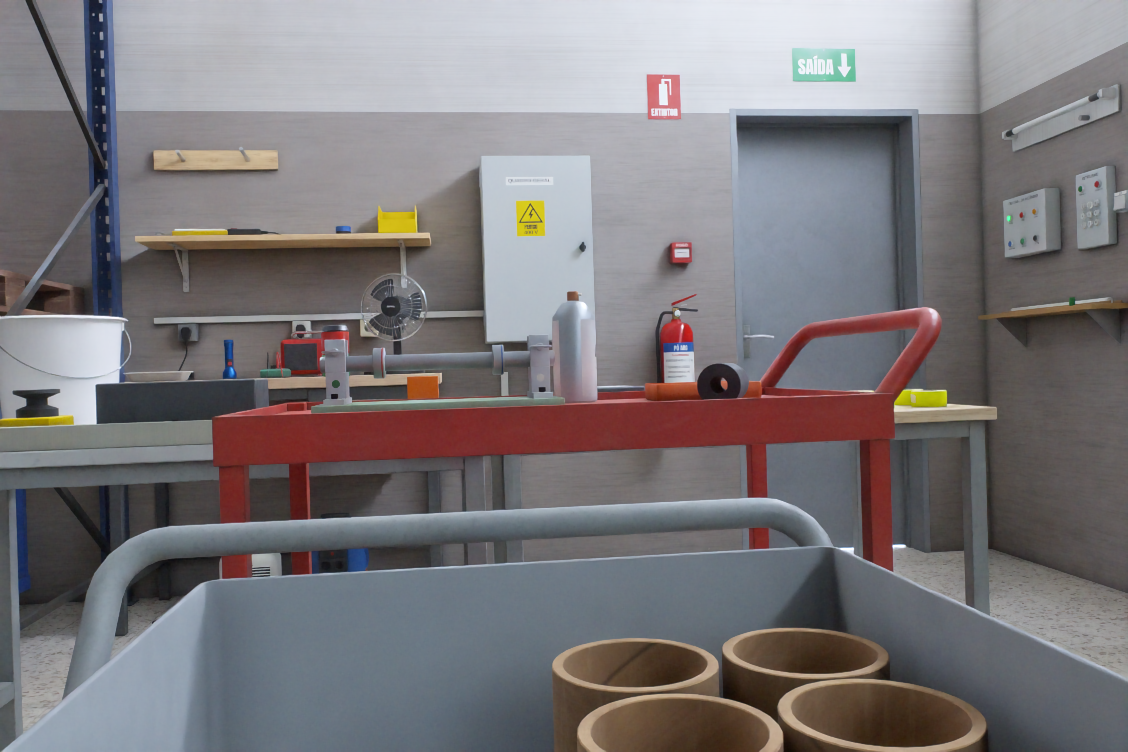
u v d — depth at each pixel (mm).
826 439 1037
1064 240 3714
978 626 432
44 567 3778
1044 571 3808
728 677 490
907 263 4320
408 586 567
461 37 3985
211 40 3859
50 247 3781
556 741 477
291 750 558
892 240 4390
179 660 492
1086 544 3640
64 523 3788
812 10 4178
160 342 3834
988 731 427
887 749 369
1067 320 3711
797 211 4333
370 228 3938
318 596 560
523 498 4017
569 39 4043
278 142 3892
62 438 1684
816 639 533
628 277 4074
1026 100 3928
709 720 430
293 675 558
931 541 4246
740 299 4136
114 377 2029
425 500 3966
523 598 575
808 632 535
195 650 522
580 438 1003
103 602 644
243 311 3874
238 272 3872
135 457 1695
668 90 4094
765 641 535
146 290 3827
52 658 3017
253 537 684
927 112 4245
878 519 1048
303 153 3904
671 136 4098
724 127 4127
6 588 2175
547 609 577
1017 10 3970
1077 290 3647
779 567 595
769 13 4153
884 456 1049
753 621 593
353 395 3352
